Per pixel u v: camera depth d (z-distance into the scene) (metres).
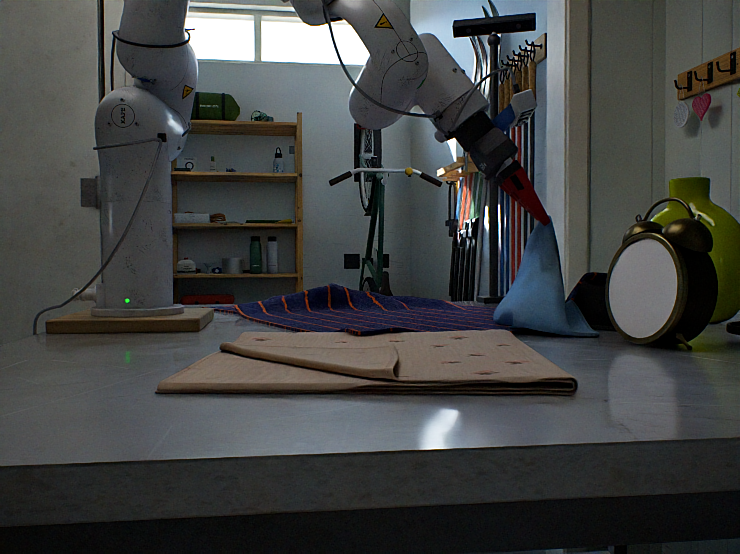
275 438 0.372
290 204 4.539
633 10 1.674
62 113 1.487
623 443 0.363
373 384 0.487
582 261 1.658
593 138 1.667
